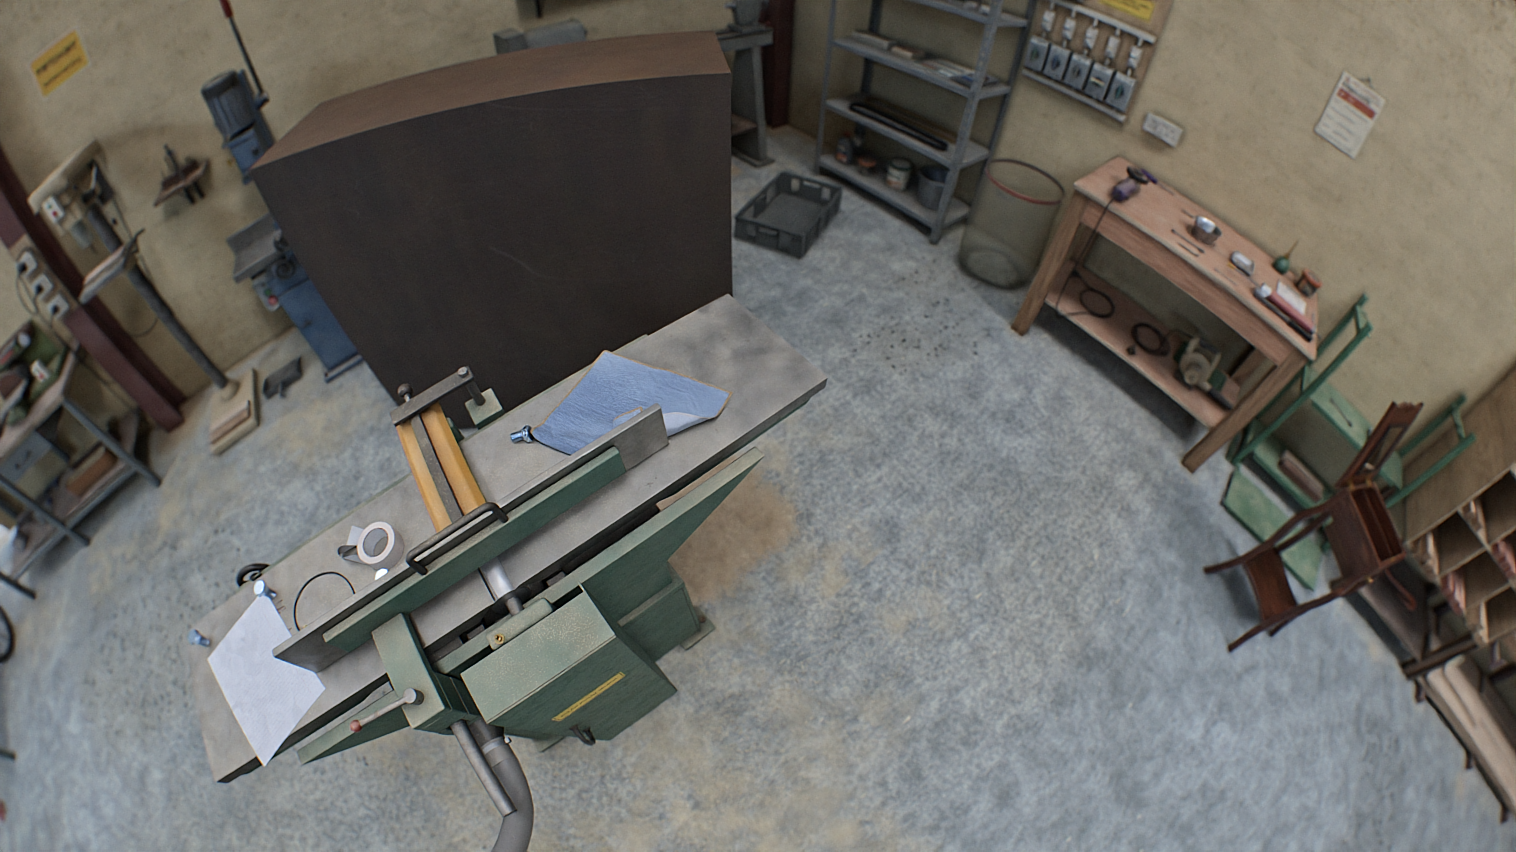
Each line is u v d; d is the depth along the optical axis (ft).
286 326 7.428
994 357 7.641
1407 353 4.102
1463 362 3.292
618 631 2.766
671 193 4.423
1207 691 4.413
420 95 3.644
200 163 4.731
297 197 3.414
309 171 3.285
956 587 5.418
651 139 3.976
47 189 2.155
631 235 4.688
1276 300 4.581
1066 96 6.979
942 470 6.371
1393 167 3.397
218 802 2.839
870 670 4.848
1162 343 7.073
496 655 2.252
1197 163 5.859
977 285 8.716
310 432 6.190
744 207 8.987
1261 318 4.656
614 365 3.572
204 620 2.069
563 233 4.508
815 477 6.257
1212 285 5.041
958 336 7.882
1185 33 4.929
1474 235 2.659
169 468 5.436
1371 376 4.735
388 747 3.869
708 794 4.029
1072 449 6.621
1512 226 2.081
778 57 10.776
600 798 3.914
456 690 2.256
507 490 2.931
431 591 2.334
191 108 4.159
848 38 8.652
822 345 7.619
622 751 4.229
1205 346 6.098
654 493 2.985
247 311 6.652
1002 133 8.302
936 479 6.287
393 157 3.480
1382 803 2.735
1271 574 4.660
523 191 4.078
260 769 3.291
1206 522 5.871
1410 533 3.718
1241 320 4.896
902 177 9.640
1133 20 5.370
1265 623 4.271
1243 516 5.808
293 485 5.623
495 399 3.430
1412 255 3.607
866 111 9.321
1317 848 2.738
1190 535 5.755
